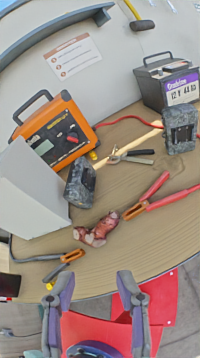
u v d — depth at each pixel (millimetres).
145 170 352
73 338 208
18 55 279
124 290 70
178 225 241
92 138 456
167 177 305
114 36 332
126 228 291
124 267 243
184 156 317
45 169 363
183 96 374
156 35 335
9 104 414
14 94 395
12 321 517
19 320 583
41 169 344
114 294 860
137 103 568
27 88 401
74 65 395
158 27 296
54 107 339
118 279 87
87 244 283
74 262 296
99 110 572
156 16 240
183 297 633
